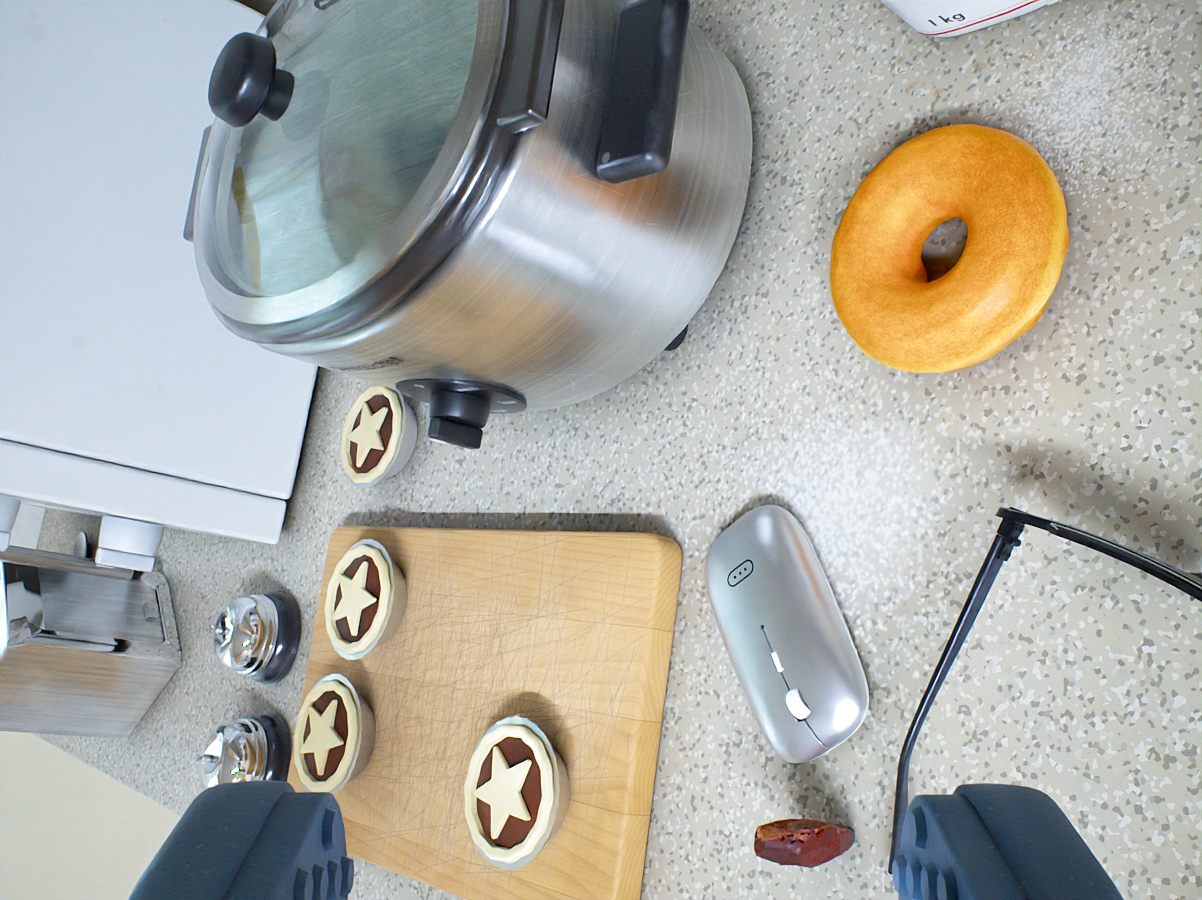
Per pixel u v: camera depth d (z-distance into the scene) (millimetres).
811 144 595
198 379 812
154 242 790
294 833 87
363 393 801
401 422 769
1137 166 471
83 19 758
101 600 944
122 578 919
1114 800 426
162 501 798
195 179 715
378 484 807
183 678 948
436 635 697
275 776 804
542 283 549
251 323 611
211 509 821
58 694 924
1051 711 449
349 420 808
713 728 561
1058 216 467
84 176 760
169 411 799
